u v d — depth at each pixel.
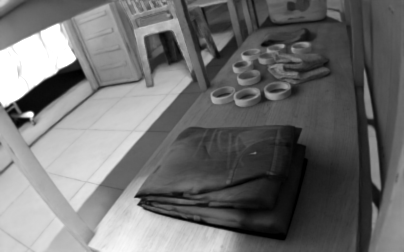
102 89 2.282
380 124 0.676
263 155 0.570
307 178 0.603
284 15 1.892
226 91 1.064
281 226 0.477
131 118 1.636
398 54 0.415
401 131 0.159
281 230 0.472
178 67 2.177
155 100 1.756
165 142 0.922
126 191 0.763
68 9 0.204
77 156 1.436
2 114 0.435
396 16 0.400
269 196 0.496
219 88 1.062
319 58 1.044
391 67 0.490
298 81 0.977
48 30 2.002
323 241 0.462
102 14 1.873
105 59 2.122
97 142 1.505
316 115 0.789
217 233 0.550
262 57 1.257
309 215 0.520
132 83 2.172
